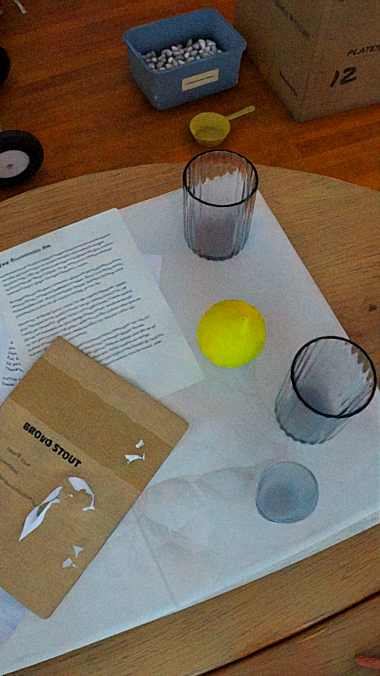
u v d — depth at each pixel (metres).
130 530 0.470
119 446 0.496
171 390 0.523
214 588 0.451
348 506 0.481
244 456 0.499
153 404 0.514
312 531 0.472
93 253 0.582
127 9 1.943
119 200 0.638
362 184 1.610
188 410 0.516
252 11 1.659
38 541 0.460
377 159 1.653
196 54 1.728
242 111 1.659
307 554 0.477
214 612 0.462
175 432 0.504
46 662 0.439
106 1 1.966
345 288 0.597
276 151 1.653
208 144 1.634
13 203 0.635
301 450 0.502
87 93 1.746
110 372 0.524
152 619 0.447
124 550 0.463
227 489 0.487
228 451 0.501
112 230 0.594
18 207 0.633
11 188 1.582
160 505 0.480
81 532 0.465
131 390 0.517
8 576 0.446
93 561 0.458
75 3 1.962
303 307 0.561
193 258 0.582
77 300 0.558
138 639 0.451
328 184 0.654
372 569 0.478
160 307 0.557
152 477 0.488
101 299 0.559
